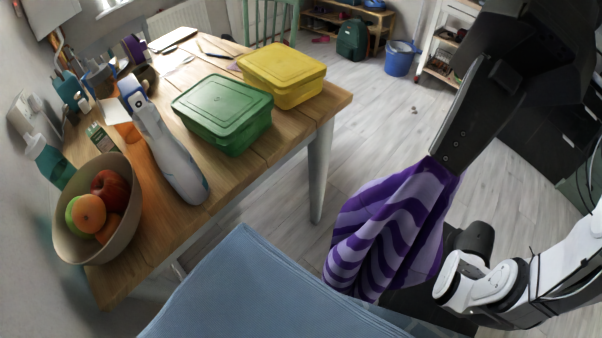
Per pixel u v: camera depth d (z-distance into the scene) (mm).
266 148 440
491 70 84
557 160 1091
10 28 233
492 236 716
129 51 657
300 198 1232
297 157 1385
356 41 1860
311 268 1026
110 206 303
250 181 421
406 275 203
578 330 589
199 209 368
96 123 358
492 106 88
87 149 461
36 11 399
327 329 169
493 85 86
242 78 582
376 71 1945
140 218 323
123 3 1006
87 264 232
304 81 461
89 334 204
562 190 1178
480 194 1221
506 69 76
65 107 467
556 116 957
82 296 254
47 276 195
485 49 79
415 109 1647
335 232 297
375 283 224
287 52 525
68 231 279
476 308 427
